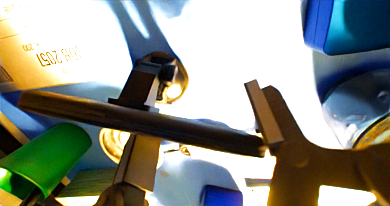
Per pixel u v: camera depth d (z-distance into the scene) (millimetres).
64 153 225
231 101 196
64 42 186
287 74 170
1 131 473
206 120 216
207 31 159
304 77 169
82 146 252
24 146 209
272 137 57
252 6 144
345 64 157
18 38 192
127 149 93
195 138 77
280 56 162
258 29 152
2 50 203
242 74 177
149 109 118
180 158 263
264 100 68
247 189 270
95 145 278
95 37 179
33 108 80
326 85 170
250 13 146
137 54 182
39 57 201
